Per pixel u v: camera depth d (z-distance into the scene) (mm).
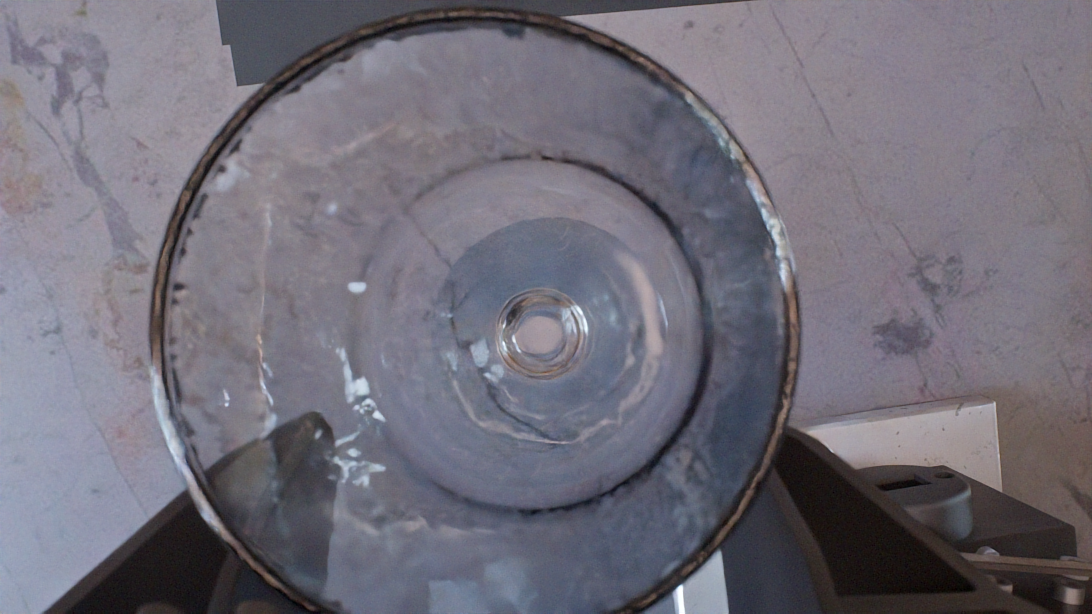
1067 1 302
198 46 279
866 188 302
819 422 301
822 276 304
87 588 98
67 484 288
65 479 288
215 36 279
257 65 280
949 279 308
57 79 276
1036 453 318
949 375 312
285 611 105
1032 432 317
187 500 108
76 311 283
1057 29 303
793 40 295
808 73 297
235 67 280
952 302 309
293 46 281
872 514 109
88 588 98
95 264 282
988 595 98
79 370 285
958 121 303
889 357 309
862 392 309
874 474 262
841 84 298
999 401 314
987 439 302
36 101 276
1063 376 316
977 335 311
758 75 295
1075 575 211
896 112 301
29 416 285
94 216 281
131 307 284
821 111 298
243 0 278
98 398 286
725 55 294
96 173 280
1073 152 308
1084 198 310
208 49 279
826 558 122
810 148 299
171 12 277
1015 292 311
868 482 110
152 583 107
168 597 111
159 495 291
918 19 298
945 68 301
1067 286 312
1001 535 235
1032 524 240
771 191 300
